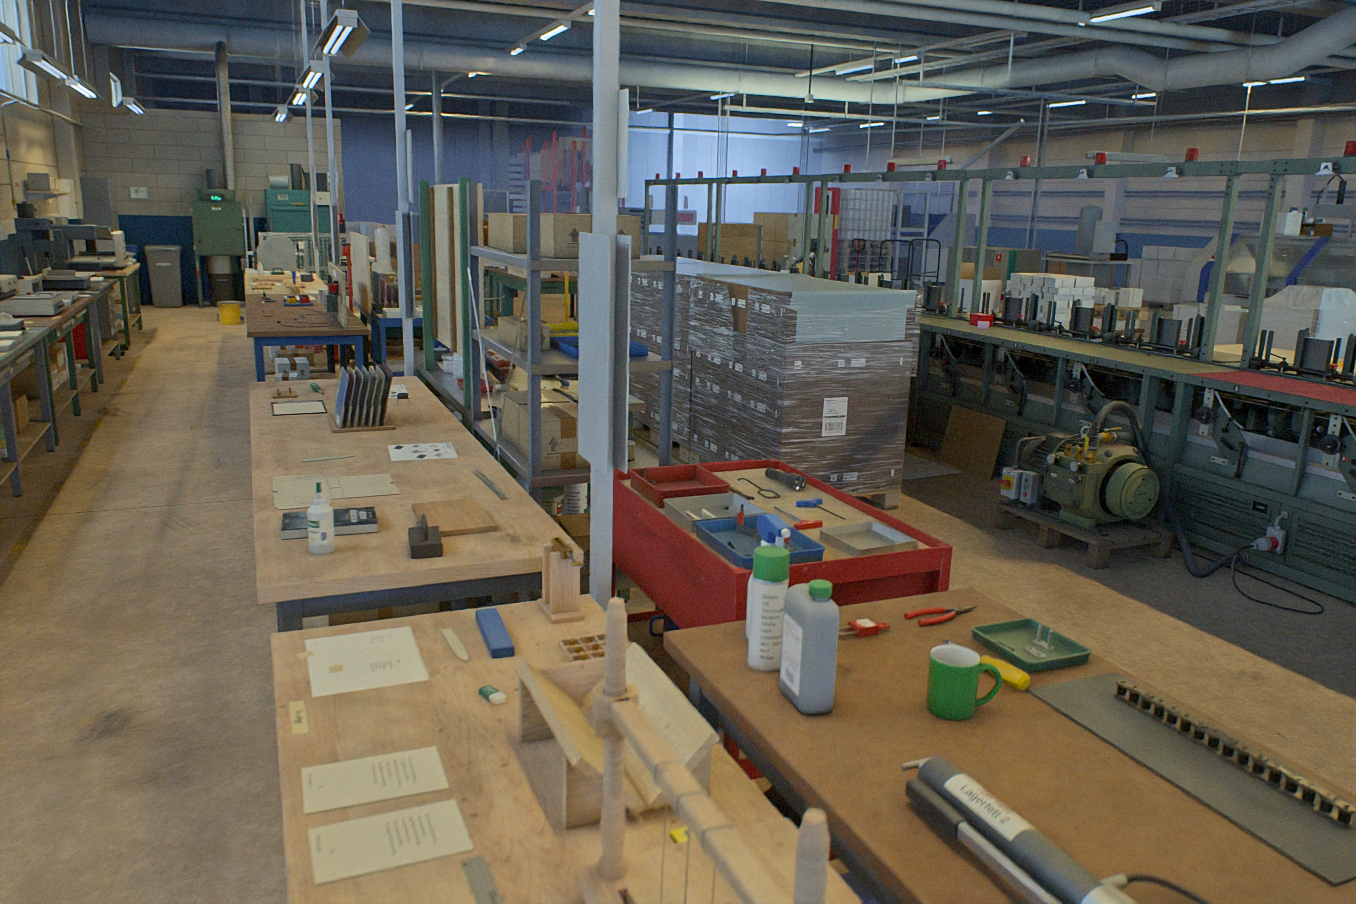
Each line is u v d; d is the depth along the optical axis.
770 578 1.718
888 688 1.710
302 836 1.369
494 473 2.983
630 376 7.510
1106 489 4.961
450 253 4.197
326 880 1.280
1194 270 11.928
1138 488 4.920
